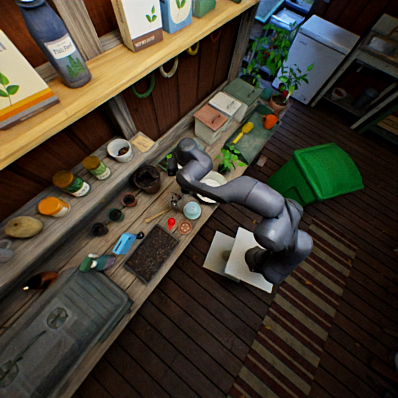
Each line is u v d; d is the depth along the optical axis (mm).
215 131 1087
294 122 2649
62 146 627
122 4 387
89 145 719
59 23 320
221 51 1093
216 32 938
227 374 1445
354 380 1515
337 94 2564
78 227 940
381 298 1797
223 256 1721
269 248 510
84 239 945
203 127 1140
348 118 2806
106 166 658
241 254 1079
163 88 870
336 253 1925
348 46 2042
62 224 610
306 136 2562
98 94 412
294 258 557
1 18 353
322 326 1641
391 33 2058
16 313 798
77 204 641
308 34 2134
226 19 616
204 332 1539
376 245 2015
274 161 2330
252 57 2739
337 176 1331
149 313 1552
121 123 680
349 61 2155
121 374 1391
